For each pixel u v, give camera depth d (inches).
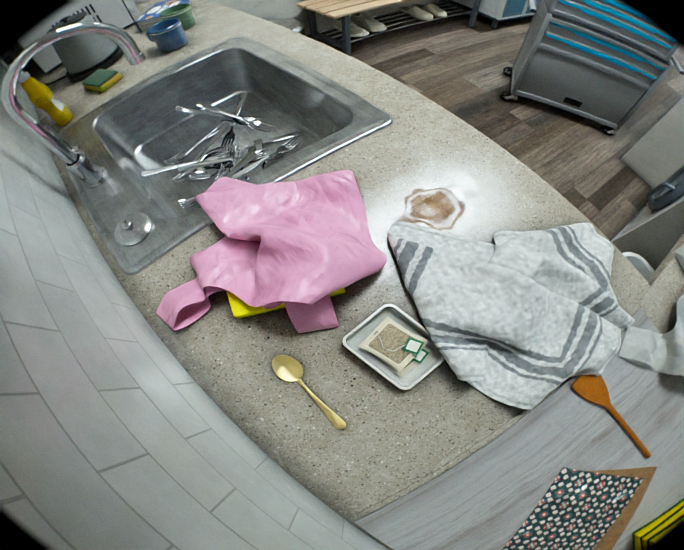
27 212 14.62
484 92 67.61
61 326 11.59
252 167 29.10
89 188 22.81
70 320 12.53
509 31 75.61
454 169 22.29
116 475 7.75
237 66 29.27
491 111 66.00
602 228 58.68
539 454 17.49
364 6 54.21
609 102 54.66
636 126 65.70
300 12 60.54
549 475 17.05
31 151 19.82
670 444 16.74
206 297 20.29
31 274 11.84
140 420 11.48
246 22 28.18
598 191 60.72
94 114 25.24
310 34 69.47
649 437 17.10
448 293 18.68
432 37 73.79
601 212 59.53
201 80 29.01
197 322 20.22
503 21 77.40
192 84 28.84
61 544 3.87
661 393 17.87
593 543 14.93
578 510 16.02
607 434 17.48
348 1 55.08
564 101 60.09
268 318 20.18
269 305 18.13
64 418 7.96
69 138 24.65
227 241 20.87
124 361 14.16
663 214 39.10
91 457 7.56
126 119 27.79
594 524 15.50
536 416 18.14
